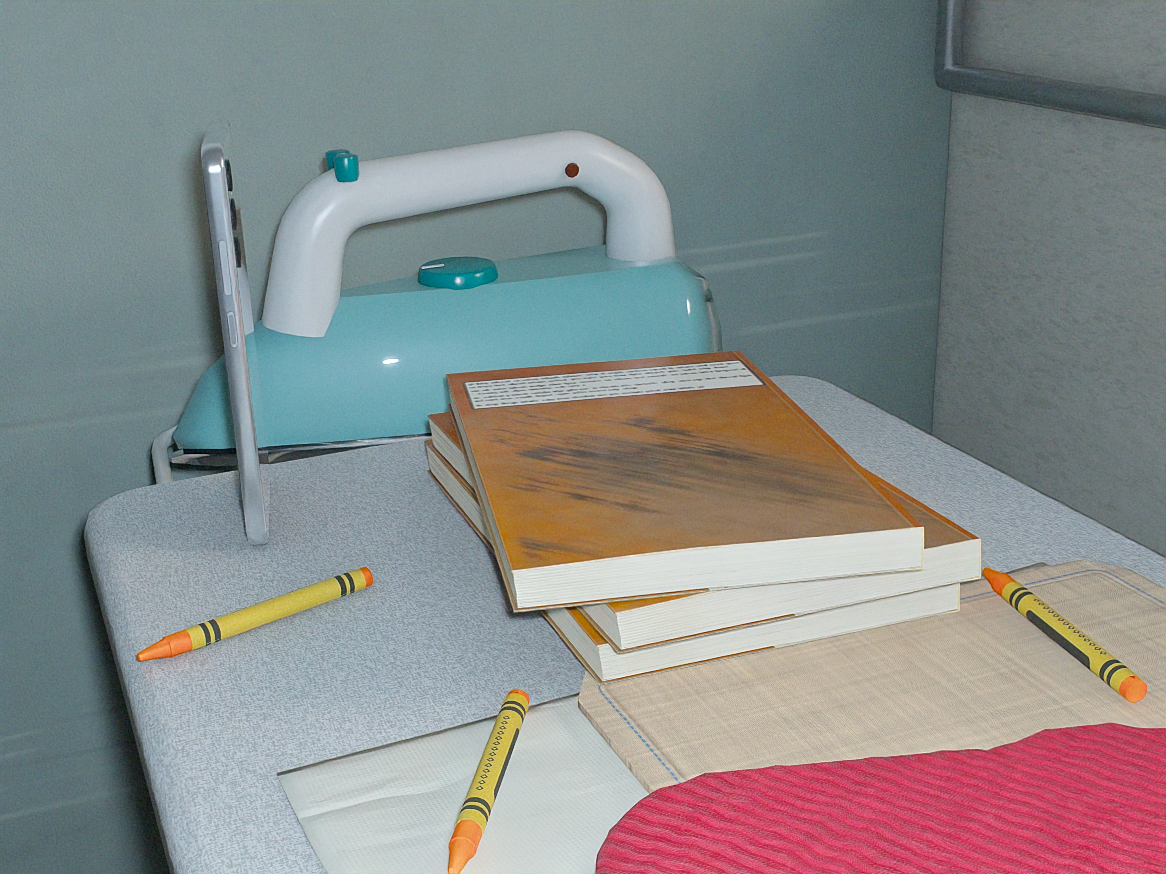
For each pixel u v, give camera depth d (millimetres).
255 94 875
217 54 860
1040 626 510
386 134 912
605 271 784
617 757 454
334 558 598
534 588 471
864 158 1049
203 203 882
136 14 837
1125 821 403
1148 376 921
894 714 465
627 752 448
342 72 891
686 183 1001
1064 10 940
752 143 1011
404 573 583
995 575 540
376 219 746
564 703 485
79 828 972
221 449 751
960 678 485
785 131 1018
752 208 1026
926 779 424
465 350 755
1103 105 892
